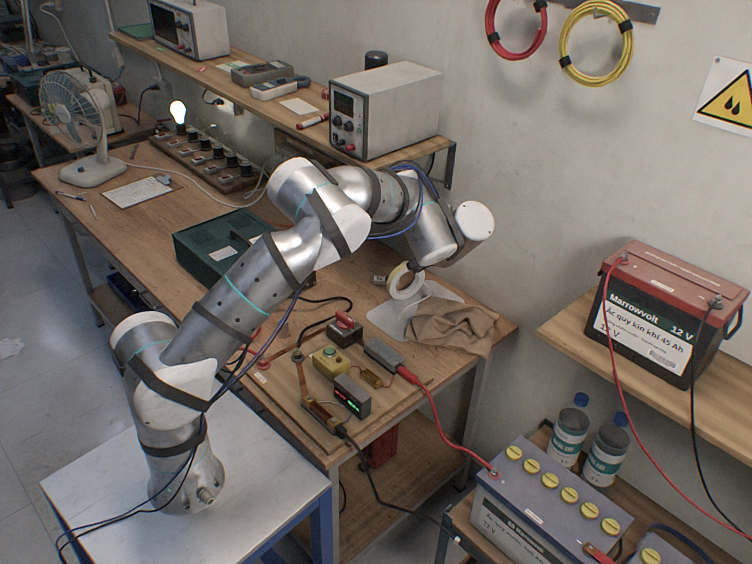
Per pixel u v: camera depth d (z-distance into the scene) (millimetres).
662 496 1547
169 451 1112
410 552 1945
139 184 2242
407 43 1576
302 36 1885
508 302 1680
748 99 1046
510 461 1405
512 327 1669
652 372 1198
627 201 1293
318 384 1448
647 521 1514
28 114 2943
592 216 1372
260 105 1698
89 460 1309
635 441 1541
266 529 1195
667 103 1152
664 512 1536
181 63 1971
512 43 1347
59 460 2174
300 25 1871
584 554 1228
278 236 982
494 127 1476
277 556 1776
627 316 1189
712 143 1121
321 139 1525
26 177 3546
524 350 1709
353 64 1763
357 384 1370
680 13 1074
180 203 2147
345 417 1370
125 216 2062
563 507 1313
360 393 1348
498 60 1392
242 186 2234
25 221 3455
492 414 1934
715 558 1441
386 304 1725
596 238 1387
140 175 2307
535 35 1298
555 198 1427
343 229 970
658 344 1162
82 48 3356
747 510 1378
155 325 1042
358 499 1868
